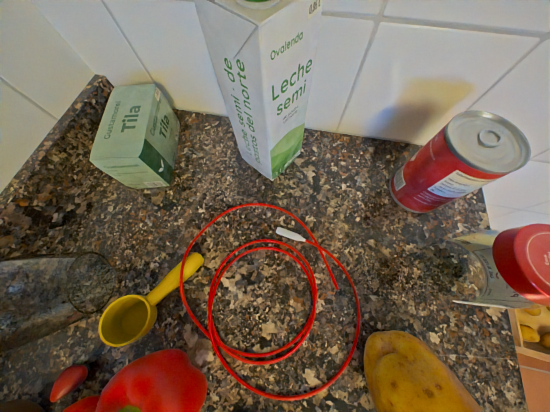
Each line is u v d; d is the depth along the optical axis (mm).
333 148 315
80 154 295
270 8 120
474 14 172
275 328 223
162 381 155
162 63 274
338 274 244
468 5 168
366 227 266
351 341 218
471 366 209
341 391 202
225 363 209
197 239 261
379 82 241
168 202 282
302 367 210
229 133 327
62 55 269
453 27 183
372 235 262
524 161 176
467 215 272
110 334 200
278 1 121
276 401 200
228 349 211
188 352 215
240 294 236
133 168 241
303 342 218
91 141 307
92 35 256
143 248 257
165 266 249
